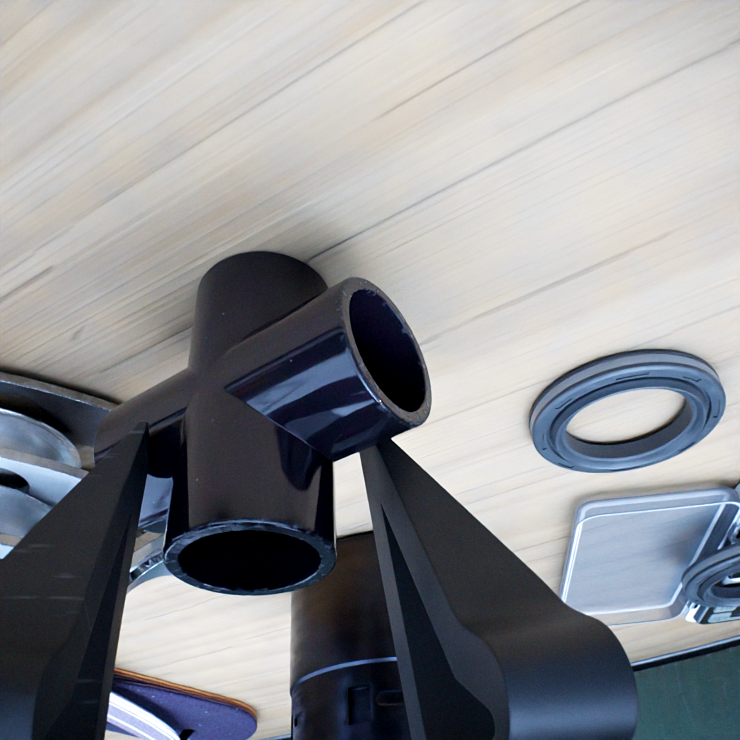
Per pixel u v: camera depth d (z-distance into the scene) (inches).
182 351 7.90
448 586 4.80
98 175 6.13
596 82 5.63
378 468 6.05
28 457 7.49
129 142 5.90
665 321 7.80
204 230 6.62
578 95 5.72
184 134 5.86
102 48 5.28
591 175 6.31
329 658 10.39
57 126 5.75
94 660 5.16
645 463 9.38
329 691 10.16
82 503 5.15
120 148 5.94
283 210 6.48
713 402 8.54
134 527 5.87
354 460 9.74
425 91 5.65
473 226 6.70
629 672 4.08
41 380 8.19
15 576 4.52
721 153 6.16
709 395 8.43
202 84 5.54
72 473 7.69
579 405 8.41
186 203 6.38
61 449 8.62
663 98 5.75
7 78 5.41
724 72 5.56
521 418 9.11
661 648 16.29
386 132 5.91
